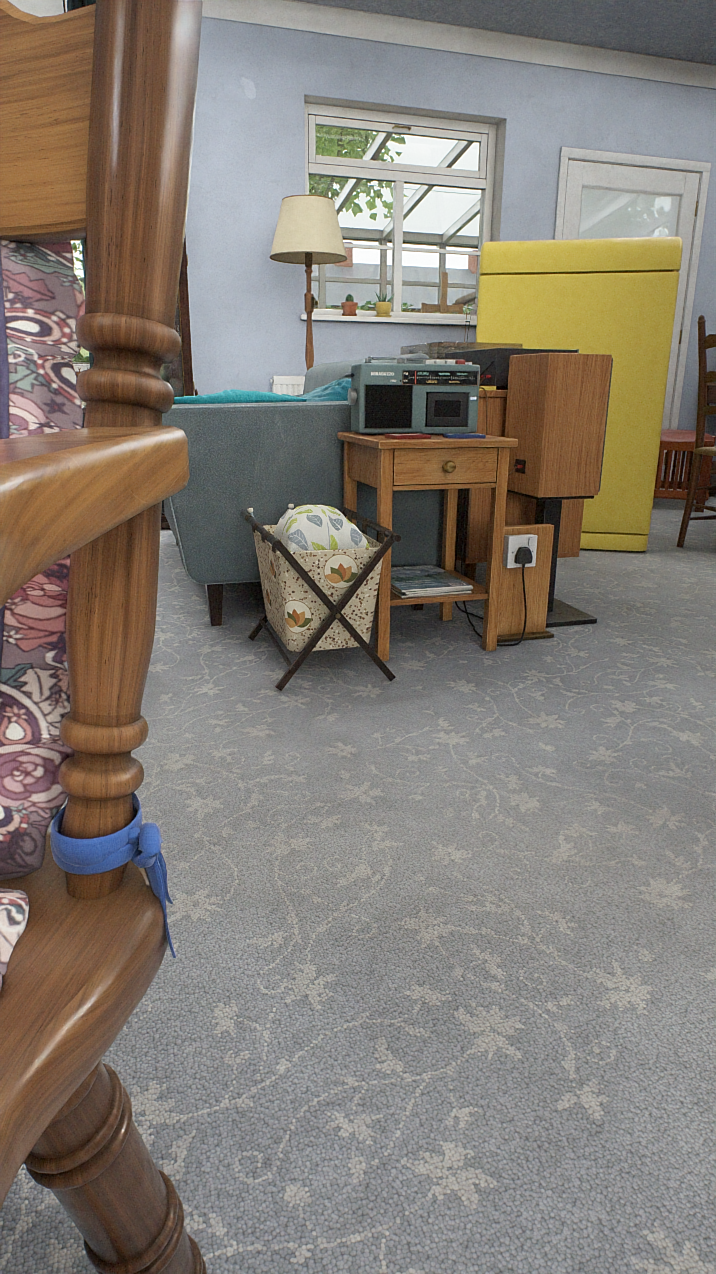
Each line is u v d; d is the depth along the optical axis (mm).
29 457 205
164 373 3955
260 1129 767
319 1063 842
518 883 1152
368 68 4197
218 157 4110
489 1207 695
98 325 354
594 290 3251
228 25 3953
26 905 392
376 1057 850
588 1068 839
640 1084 820
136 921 388
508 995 939
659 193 4889
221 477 2205
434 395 2099
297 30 4048
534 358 2227
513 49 4361
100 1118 442
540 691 1888
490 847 1242
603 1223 683
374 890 1133
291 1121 775
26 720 406
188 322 3749
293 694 1856
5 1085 298
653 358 3276
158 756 1539
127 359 365
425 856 1217
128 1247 489
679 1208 696
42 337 408
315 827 1295
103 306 357
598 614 2541
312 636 1867
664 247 3159
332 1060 846
